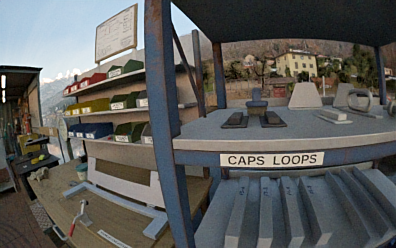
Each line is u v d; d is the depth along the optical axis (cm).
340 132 17.9
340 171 54.5
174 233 29.9
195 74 76.0
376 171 41.3
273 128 26.5
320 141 17.6
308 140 18.3
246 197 54.7
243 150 22.0
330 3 23.5
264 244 31.1
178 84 82.1
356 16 23.0
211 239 39.9
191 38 75.3
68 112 102.4
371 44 36.4
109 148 112.0
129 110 74.4
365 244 13.0
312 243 27.1
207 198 80.3
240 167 22.3
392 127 12.4
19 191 140.0
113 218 48.2
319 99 49.1
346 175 47.8
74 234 35.8
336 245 21.4
